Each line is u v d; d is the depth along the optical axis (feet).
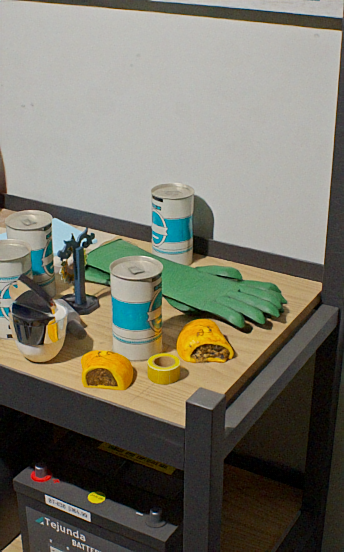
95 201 5.092
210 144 4.563
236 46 4.279
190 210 4.540
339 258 4.273
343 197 4.140
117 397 3.547
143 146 4.779
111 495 4.129
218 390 3.592
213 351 3.794
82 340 3.961
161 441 3.377
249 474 5.189
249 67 4.287
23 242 3.969
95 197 5.081
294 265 4.528
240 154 4.496
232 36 4.269
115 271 3.719
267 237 4.601
